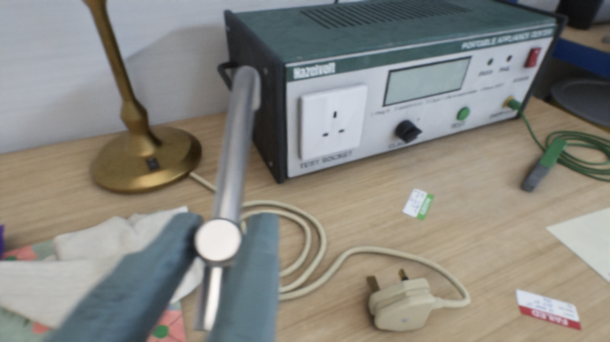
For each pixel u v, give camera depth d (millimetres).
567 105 704
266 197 423
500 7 524
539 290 329
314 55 356
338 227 387
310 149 409
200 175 454
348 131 418
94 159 452
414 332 295
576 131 552
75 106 507
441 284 332
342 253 352
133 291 91
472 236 380
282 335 291
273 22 440
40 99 483
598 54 579
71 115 512
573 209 417
